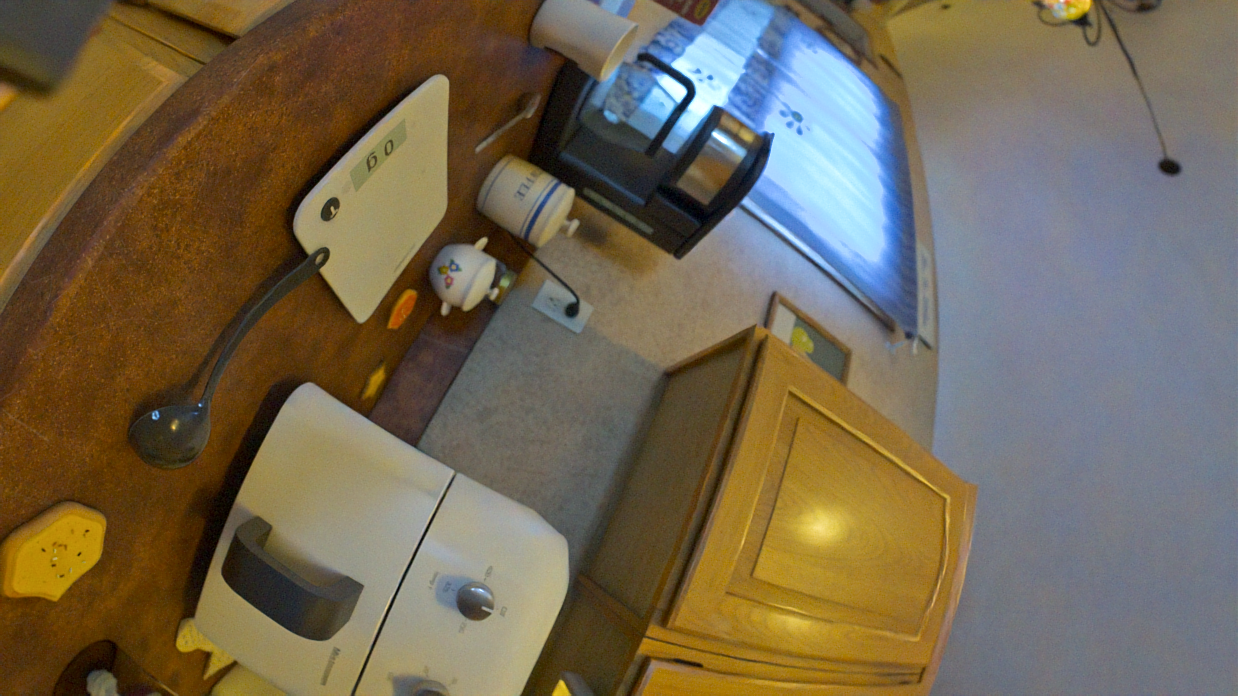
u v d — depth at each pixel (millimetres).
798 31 1631
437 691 236
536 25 358
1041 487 821
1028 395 999
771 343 581
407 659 246
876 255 1202
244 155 142
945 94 2052
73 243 63
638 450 799
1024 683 519
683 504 546
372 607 251
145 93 93
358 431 296
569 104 589
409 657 247
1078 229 1024
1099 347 820
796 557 500
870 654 501
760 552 482
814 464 554
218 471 227
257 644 193
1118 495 581
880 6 3621
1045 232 1165
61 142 64
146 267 106
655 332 898
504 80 405
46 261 54
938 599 597
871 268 1139
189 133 99
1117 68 903
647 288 922
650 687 380
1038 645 559
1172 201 619
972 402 1166
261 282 212
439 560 285
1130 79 826
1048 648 528
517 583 304
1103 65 992
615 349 851
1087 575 553
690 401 714
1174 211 609
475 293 574
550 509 712
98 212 71
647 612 442
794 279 1123
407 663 245
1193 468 385
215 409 205
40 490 52
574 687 416
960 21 2286
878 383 1156
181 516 179
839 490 560
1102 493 632
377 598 255
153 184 91
